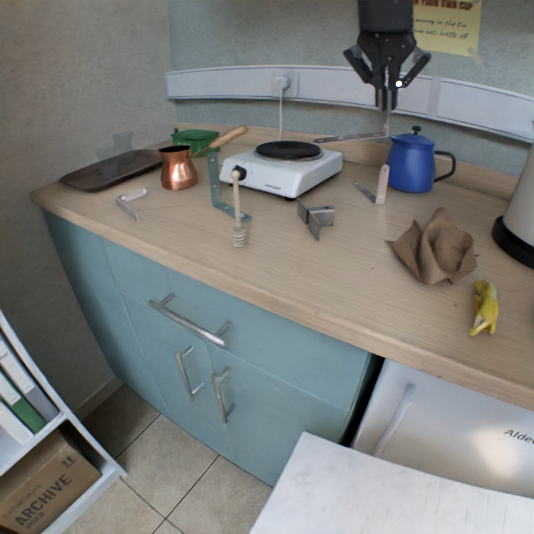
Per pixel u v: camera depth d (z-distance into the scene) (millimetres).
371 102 704
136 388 1084
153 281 567
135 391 1122
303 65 745
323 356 411
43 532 653
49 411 638
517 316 323
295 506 301
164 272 528
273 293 374
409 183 623
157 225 524
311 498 308
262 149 656
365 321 332
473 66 558
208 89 933
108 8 713
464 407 341
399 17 308
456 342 299
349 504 299
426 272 376
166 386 849
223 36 846
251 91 861
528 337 294
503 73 527
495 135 607
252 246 461
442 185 693
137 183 711
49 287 874
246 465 856
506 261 423
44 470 644
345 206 576
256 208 570
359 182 686
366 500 301
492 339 298
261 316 440
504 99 529
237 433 738
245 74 841
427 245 384
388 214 550
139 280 600
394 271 406
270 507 301
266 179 594
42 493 643
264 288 382
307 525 282
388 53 358
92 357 1095
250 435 698
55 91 698
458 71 583
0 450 554
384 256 436
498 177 625
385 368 388
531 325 309
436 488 301
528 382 246
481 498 278
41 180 758
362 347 334
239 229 449
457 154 683
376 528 272
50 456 667
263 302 387
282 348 451
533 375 251
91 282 783
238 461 875
